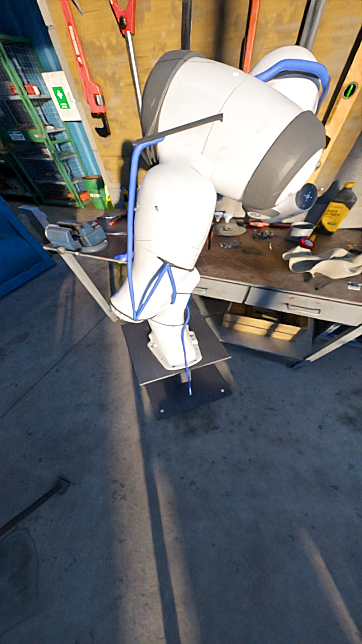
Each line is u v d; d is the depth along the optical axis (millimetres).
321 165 810
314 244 889
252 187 219
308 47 594
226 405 1231
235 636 703
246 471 1011
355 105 668
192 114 194
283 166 195
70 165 3134
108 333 1647
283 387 1296
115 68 774
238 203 1080
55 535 882
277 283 739
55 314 1817
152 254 291
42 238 2872
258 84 180
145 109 210
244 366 1406
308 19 557
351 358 1421
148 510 926
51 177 3555
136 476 1012
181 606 748
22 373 1424
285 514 903
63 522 908
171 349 643
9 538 880
